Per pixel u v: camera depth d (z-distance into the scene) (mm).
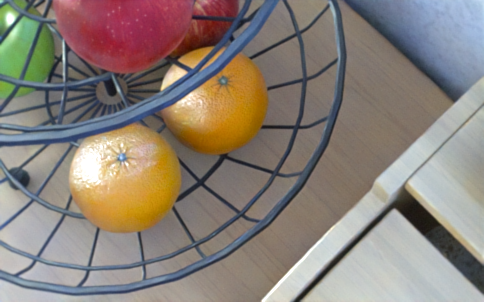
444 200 474
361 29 708
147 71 674
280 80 694
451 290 483
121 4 420
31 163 673
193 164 671
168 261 646
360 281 491
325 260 488
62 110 452
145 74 673
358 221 489
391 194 476
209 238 599
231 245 557
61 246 651
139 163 576
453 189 476
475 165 480
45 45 638
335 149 674
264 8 419
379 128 679
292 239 650
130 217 582
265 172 668
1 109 452
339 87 592
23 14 487
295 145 675
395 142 675
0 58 615
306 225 654
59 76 673
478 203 473
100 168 575
